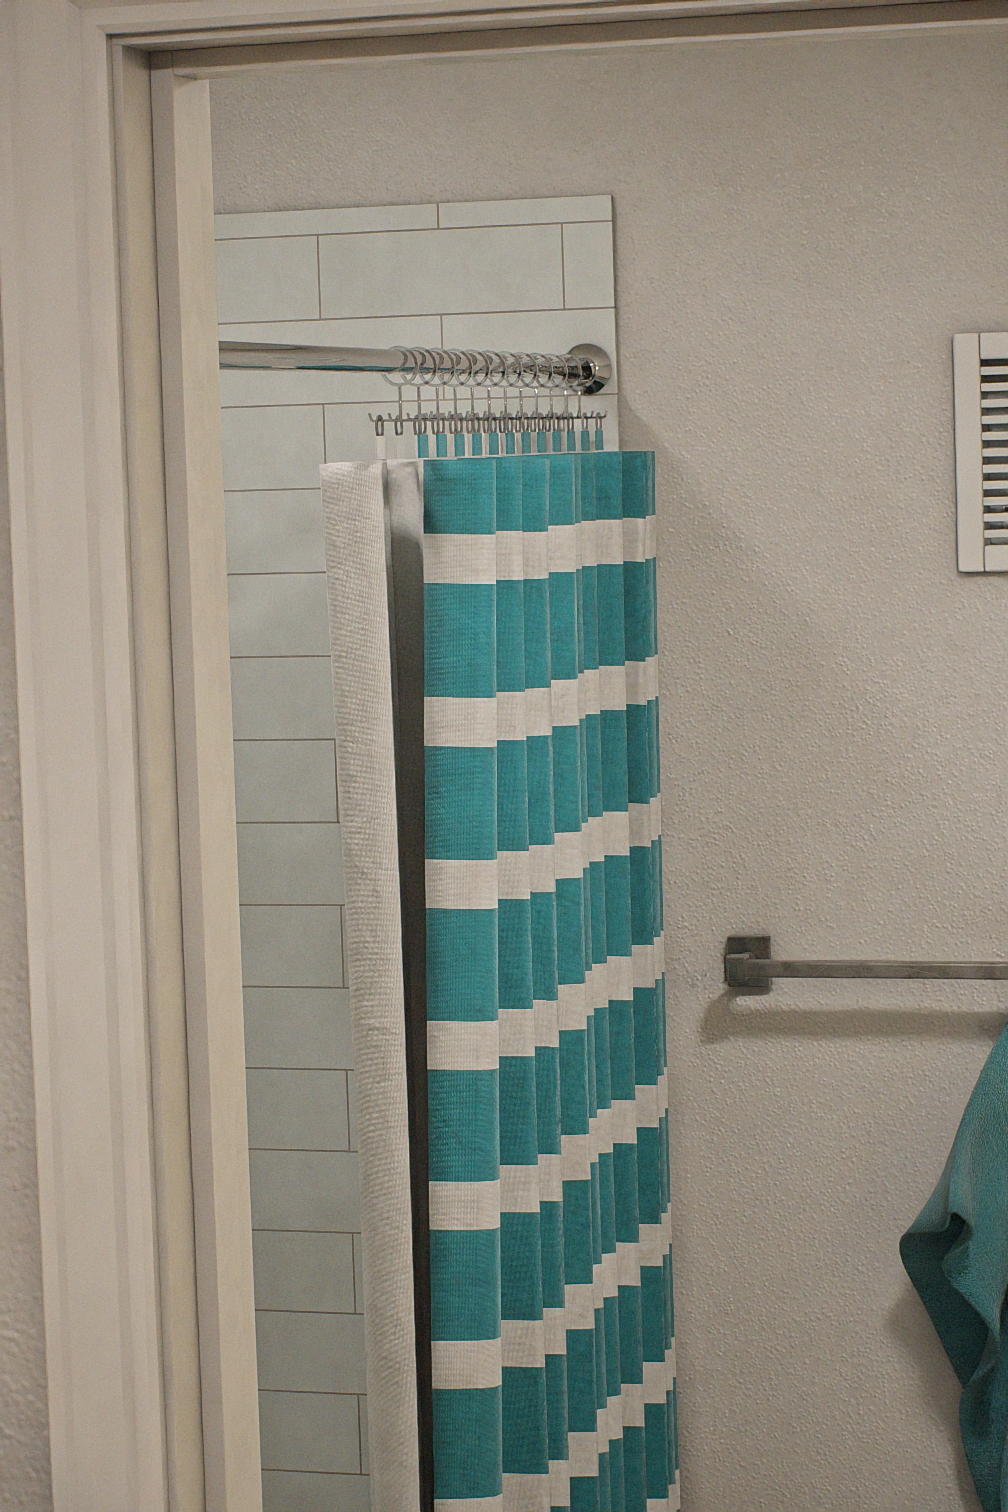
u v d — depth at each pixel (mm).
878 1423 4373
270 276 4446
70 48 1807
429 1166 3703
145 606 1841
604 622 4078
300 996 4517
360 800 3708
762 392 4301
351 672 3702
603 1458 4059
